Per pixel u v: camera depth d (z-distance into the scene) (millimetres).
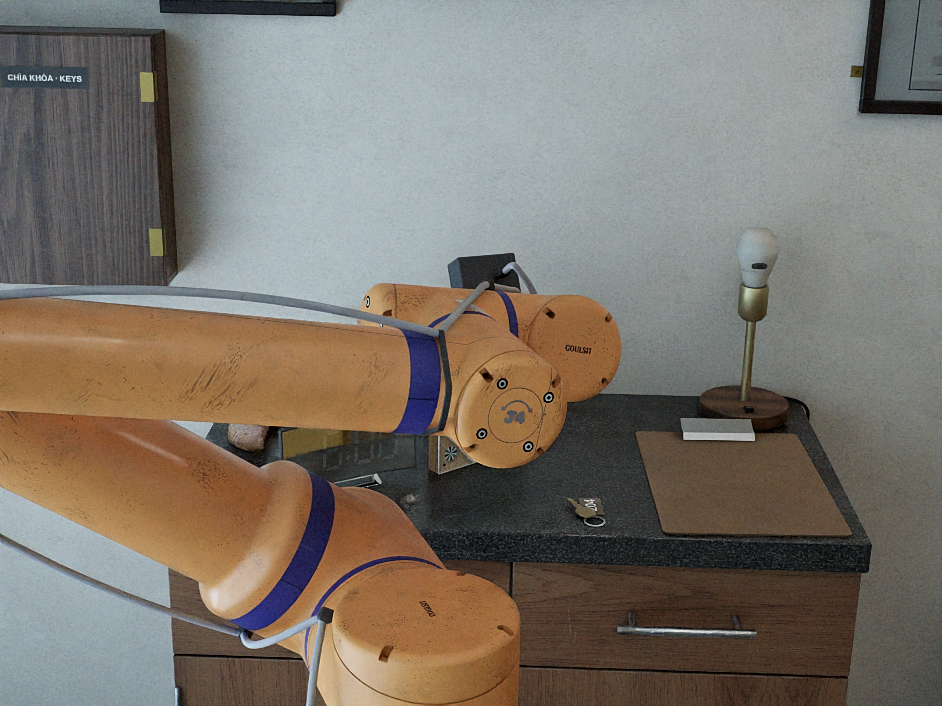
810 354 2118
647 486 1826
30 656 2335
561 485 1824
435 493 1793
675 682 1781
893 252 2062
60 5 1983
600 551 1696
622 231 2064
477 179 2046
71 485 1174
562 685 1788
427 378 1124
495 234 2072
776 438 1980
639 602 1745
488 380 1117
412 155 2037
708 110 2002
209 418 1080
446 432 1153
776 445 1956
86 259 2019
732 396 2071
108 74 1931
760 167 2027
